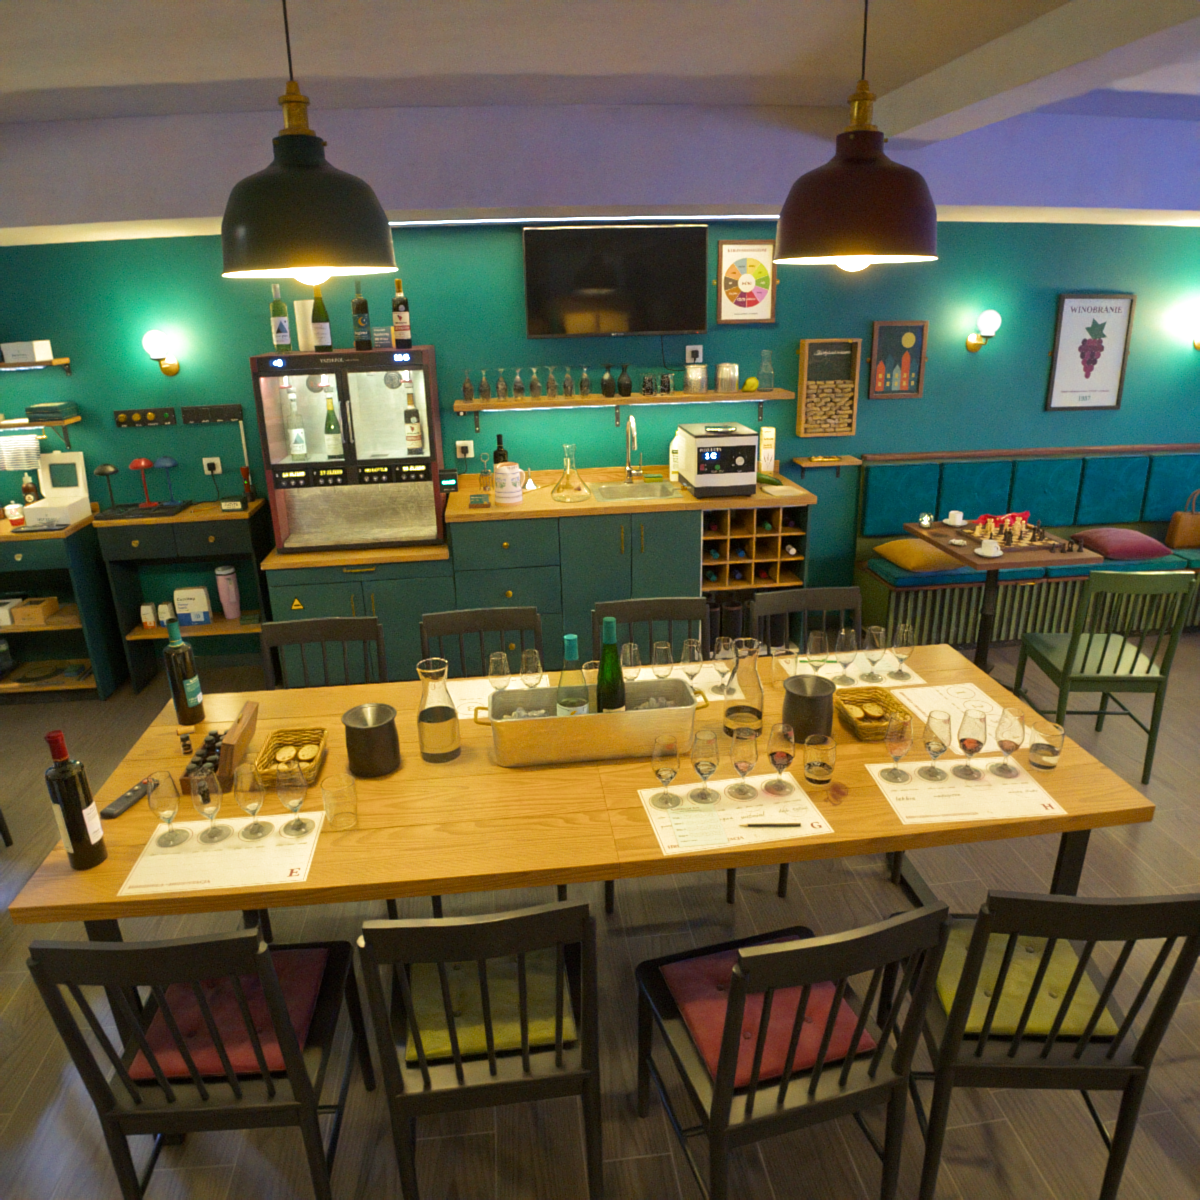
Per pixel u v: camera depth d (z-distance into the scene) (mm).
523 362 4226
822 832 1766
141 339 3988
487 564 3972
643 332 4171
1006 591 4398
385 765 2022
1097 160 3467
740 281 4201
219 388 4104
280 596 3913
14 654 4408
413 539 3990
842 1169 1824
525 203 3295
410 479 3892
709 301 4226
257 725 2287
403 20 2166
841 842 1739
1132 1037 1587
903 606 4349
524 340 4192
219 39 2233
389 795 1946
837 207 1650
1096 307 4436
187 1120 1523
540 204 3302
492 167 3239
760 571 4216
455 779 2006
